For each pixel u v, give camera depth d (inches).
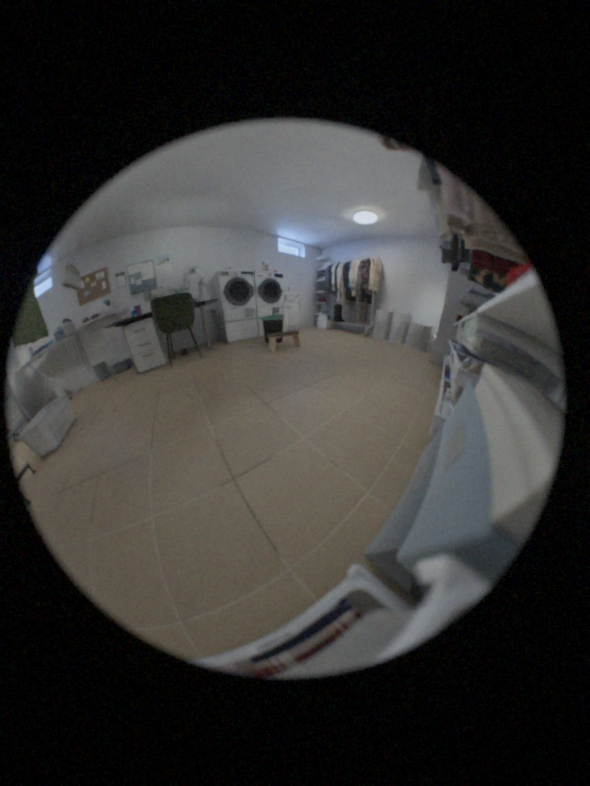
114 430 25.00
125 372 65.54
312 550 11.20
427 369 52.27
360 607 5.58
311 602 6.77
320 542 11.83
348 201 40.98
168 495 15.36
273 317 76.62
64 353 37.77
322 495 16.46
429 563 2.09
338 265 97.10
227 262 82.78
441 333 51.70
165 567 7.93
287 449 22.96
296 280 121.64
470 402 8.44
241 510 15.00
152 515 12.56
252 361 58.66
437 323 72.81
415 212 31.85
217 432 26.20
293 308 120.92
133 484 15.46
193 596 6.24
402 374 46.62
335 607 5.46
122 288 50.78
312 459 21.19
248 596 7.25
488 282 8.16
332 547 11.22
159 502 14.24
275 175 26.54
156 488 15.85
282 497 16.51
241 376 46.76
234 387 40.69
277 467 20.26
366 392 36.58
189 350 88.17
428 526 5.02
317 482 18.04
